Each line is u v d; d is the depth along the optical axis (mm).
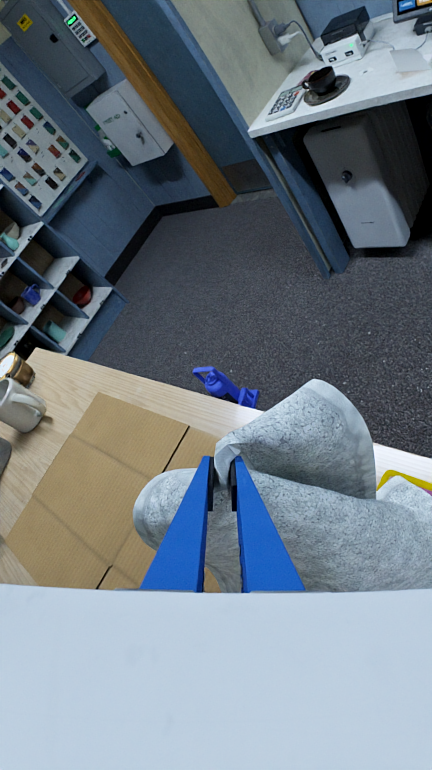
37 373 980
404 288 1630
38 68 2449
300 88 1322
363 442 221
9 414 808
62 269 2551
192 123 2417
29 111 2449
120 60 2113
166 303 2555
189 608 67
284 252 2177
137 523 238
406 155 1522
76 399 821
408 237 1638
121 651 57
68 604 67
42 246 2672
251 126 1403
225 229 2638
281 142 1430
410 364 1445
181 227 2997
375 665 54
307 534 226
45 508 681
